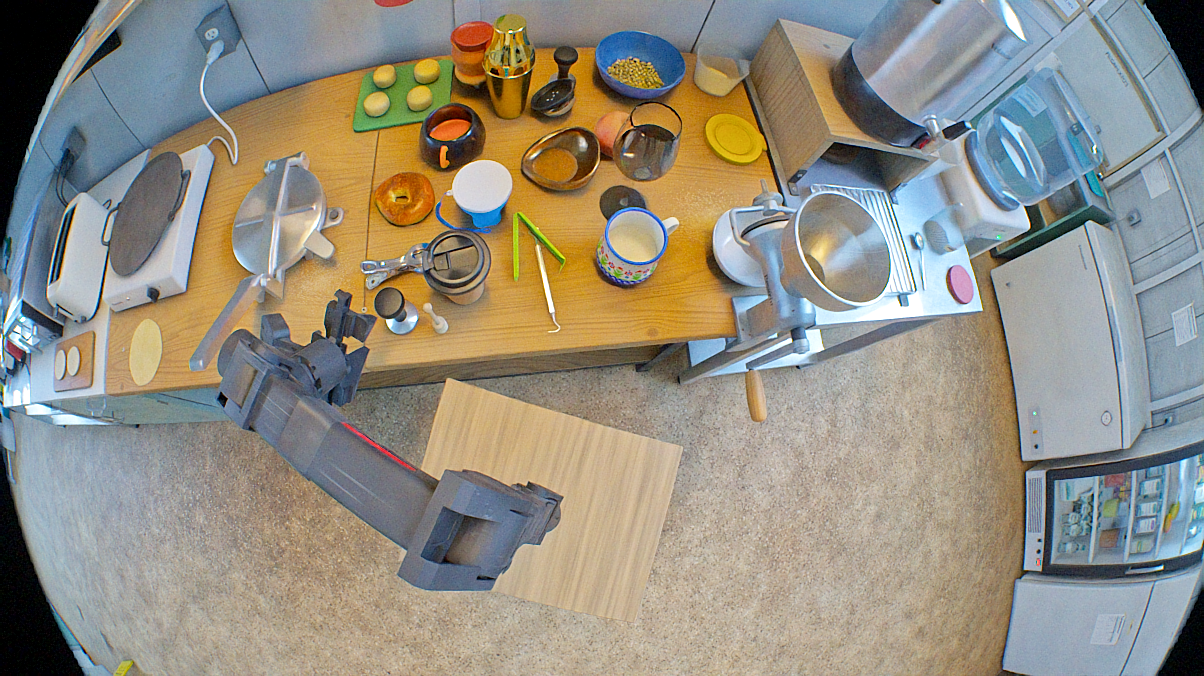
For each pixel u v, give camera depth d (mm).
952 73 491
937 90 538
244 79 628
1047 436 1700
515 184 748
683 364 1667
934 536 1726
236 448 1297
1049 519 1629
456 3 662
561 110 752
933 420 1835
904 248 864
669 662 1436
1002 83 869
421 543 279
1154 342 1211
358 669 1220
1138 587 732
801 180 859
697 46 881
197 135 646
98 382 494
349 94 729
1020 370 1908
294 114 700
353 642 1245
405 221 682
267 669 1112
